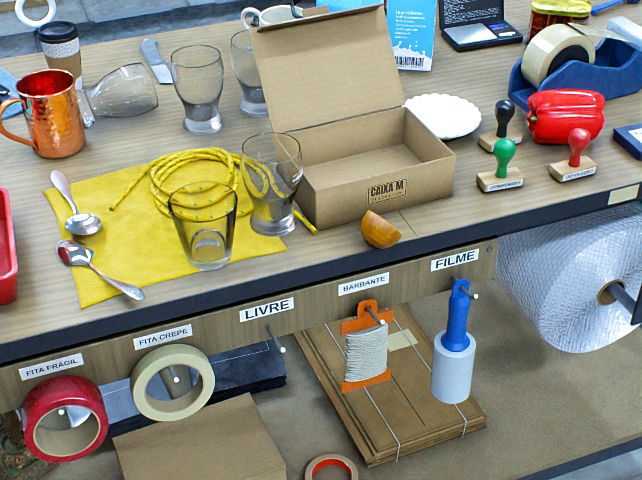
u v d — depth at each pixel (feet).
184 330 3.737
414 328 6.325
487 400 5.995
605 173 4.205
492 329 6.534
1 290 3.455
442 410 5.724
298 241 3.826
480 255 4.137
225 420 5.464
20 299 3.554
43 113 4.194
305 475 5.459
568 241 5.031
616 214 5.075
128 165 4.315
